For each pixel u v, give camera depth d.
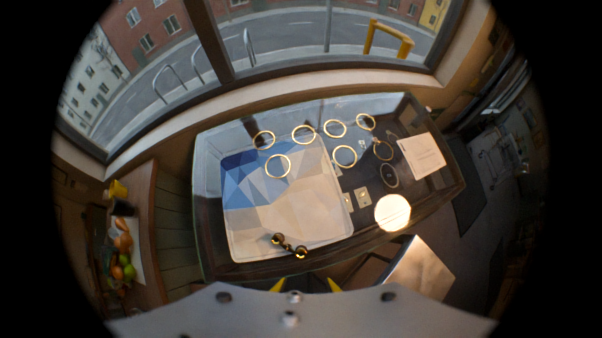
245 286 0.979
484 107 0.851
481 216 0.993
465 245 0.906
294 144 0.413
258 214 0.340
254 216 0.338
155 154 0.468
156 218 0.424
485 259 0.690
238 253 0.302
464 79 0.437
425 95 0.593
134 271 0.231
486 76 0.345
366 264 1.031
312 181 0.369
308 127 0.432
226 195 0.360
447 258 0.908
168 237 0.458
